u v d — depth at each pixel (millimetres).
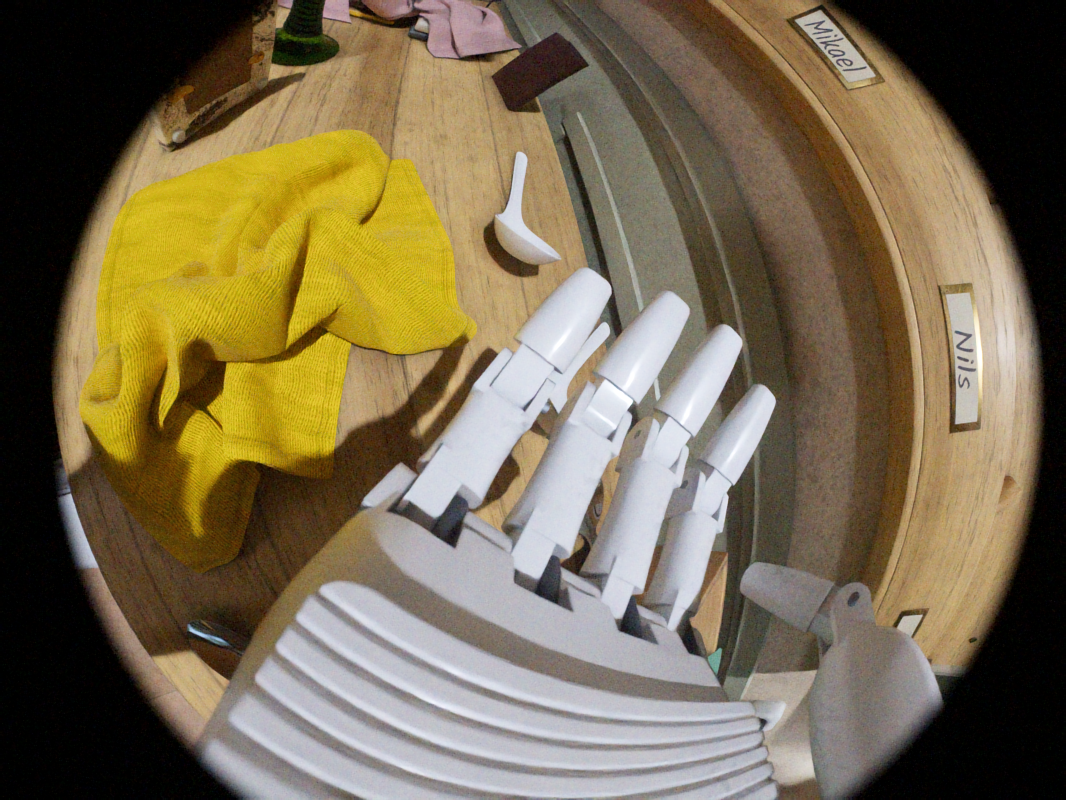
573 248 302
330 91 109
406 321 162
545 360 73
